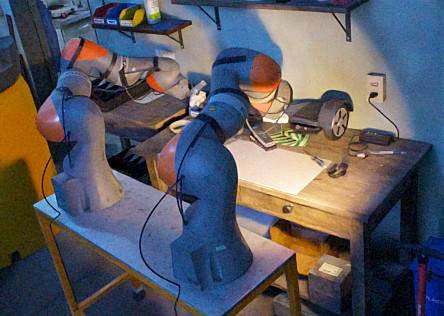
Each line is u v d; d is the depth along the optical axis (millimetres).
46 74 4173
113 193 2222
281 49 2560
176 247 1681
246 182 2213
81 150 2124
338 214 1978
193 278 1695
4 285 3129
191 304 1664
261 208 2301
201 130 1625
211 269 1711
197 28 2832
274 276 1756
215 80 1793
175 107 2943
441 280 2168
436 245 2344
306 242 2719
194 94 2515
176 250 1689
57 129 2048
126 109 3013
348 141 2396
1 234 3198
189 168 1572
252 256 1803
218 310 1622
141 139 2986
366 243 2040
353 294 2171
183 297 1691
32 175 3277
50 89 4225
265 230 2749
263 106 2210
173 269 1754
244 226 2830
